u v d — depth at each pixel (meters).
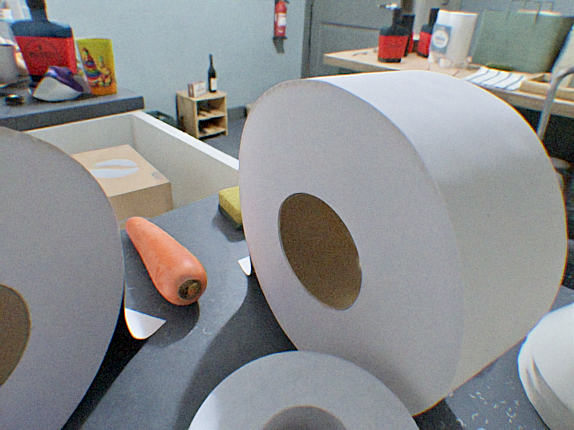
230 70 3.406
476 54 1.820
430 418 0.270
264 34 3.524
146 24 2.725
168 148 0.860
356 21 3.585
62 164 0.204
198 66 3.158
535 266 0.185
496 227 0.168
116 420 0.257
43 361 0.223
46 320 0.218
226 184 0.736
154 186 0.602
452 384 0.179
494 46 1.753
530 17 1.619
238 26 3.287
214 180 0.763
